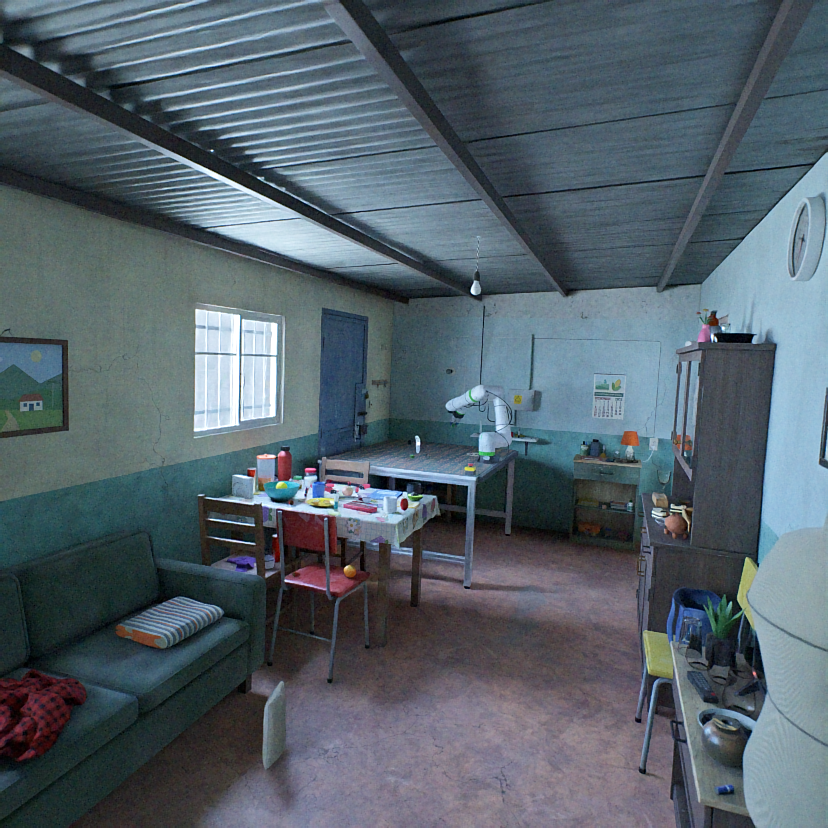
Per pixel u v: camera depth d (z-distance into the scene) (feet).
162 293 10.721
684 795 7.533
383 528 11.024
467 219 10.246
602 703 9.886
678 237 11.761
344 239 11.617
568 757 8.500
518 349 19.998
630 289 18.722
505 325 20.081
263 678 10.221
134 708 7.130
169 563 10.128
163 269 10.707
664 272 15.312
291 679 10.224
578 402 19.469
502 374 20.235
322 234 11.203
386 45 4.490
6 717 6.170
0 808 5.630
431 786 7.811
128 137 6.552
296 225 10.528
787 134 6.699
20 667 7.813
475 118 6.078
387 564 11.321
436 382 21.021
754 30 4.582
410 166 7.608
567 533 19.727
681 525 9.585
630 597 14.466
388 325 21.028
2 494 8.191
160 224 9.803
